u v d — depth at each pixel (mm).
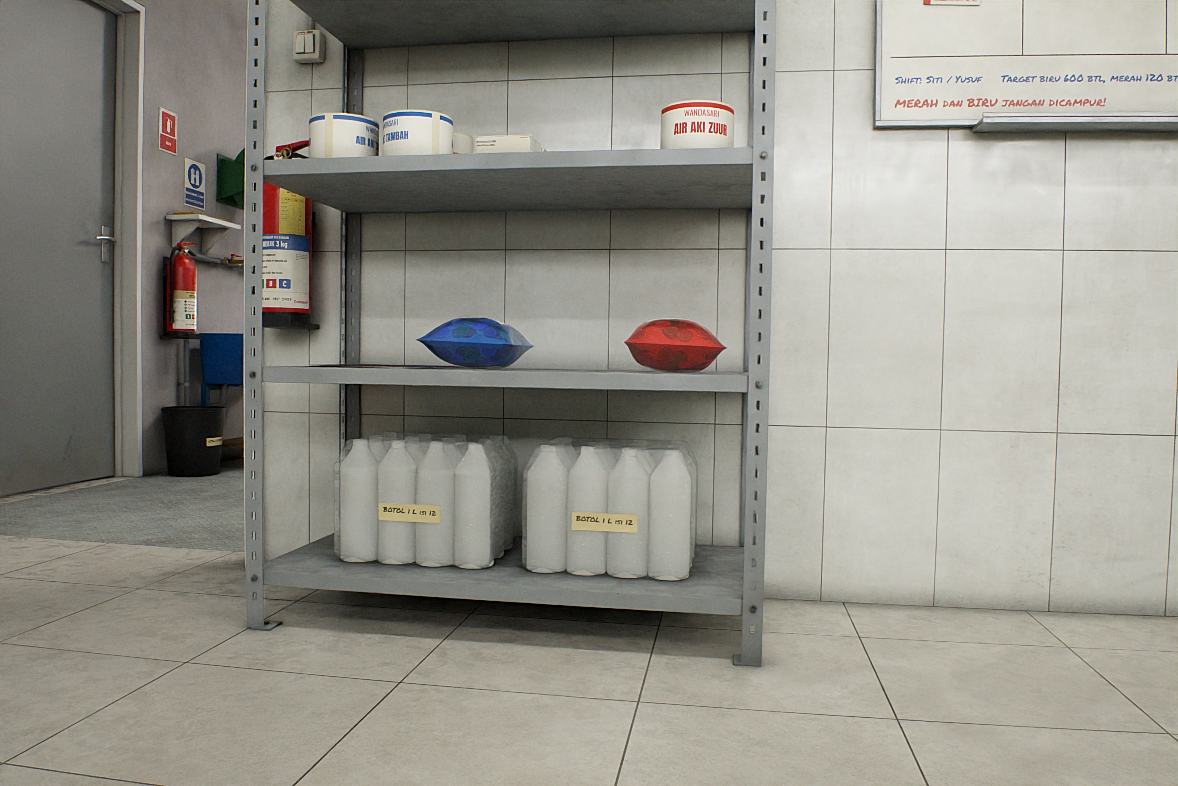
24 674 1393
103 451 3601
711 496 1971
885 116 1859
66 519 2709
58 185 3306
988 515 1877
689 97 1942
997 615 1837
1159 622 1782
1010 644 1644
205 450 3731
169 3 3771
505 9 1807
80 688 1344
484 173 1600
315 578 1647
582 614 1820
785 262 1924
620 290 1985
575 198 1839
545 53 1990
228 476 3756
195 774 1080
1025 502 1863
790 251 1921
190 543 2414
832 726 1267
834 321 1913
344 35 1961
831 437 1924
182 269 3761
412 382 1600
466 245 2038
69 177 3362
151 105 3683
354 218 2073
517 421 2036
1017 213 1842
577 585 1601
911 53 1845
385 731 1227
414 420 2076
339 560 1760
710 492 1971
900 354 1893
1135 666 1517
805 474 1936
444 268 2049
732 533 1967
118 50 3593
